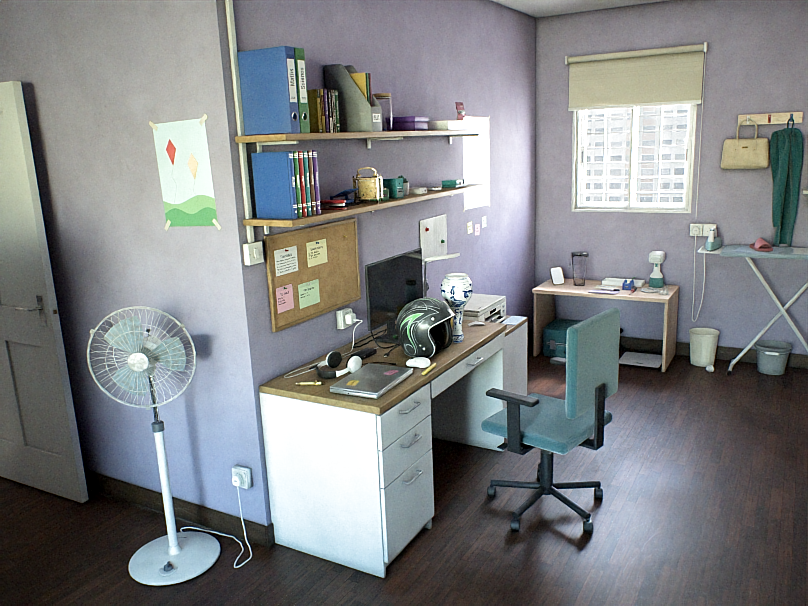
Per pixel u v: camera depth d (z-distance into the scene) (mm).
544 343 5460
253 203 2788
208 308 2907
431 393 2988
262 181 2706
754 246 4759
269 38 2790
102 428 3485
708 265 5147
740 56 4746
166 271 2986
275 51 2532
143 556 2964
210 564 2905
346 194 3127
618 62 5134
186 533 3137
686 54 4898
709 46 4826
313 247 3129
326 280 3239
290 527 2998
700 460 3662
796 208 4705
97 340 3343
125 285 3145
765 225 4900
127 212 3027
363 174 3461
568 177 5524
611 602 2589
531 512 3229
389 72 3593
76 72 2990
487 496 3390
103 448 3520
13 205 3220
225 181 2700
